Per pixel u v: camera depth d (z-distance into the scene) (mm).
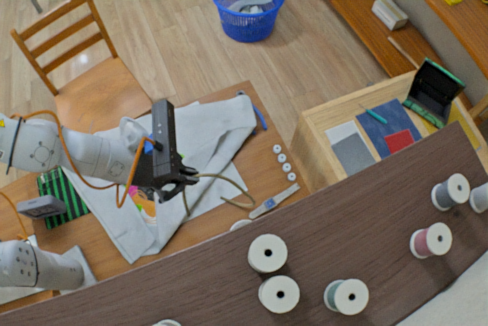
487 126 1578
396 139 874
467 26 969
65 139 480
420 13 1751
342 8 1810
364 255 285
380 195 306
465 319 176
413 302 266
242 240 293
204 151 903
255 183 886
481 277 227
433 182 309
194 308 271
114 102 1329
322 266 283
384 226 295
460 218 294
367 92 934
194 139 929
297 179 889
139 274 282
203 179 877
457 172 313
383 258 284
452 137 328
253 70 1914
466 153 321
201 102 975
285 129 1775
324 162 884
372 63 1946
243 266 285
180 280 280
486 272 228
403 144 868
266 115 958
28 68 1985
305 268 283
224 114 958
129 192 876
